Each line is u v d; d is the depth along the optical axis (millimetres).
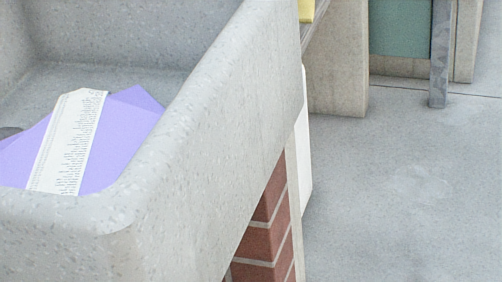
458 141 1553
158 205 542
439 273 1267
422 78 1749
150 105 866
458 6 1608
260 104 750
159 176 543
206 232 645
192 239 615
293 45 842
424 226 1361
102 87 926
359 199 1433
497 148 1525
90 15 917
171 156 561
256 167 763
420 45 1579
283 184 1010
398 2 1531
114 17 909
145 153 553
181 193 581
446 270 1271
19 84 948
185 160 581
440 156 1518
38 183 727
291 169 1082
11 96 929
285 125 851
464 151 1525
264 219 962
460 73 1710
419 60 1721
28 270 551
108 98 835
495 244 1310
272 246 994
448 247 1314
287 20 807
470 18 1617
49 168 744
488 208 1385
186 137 581
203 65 647
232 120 675
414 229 1357
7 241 535
